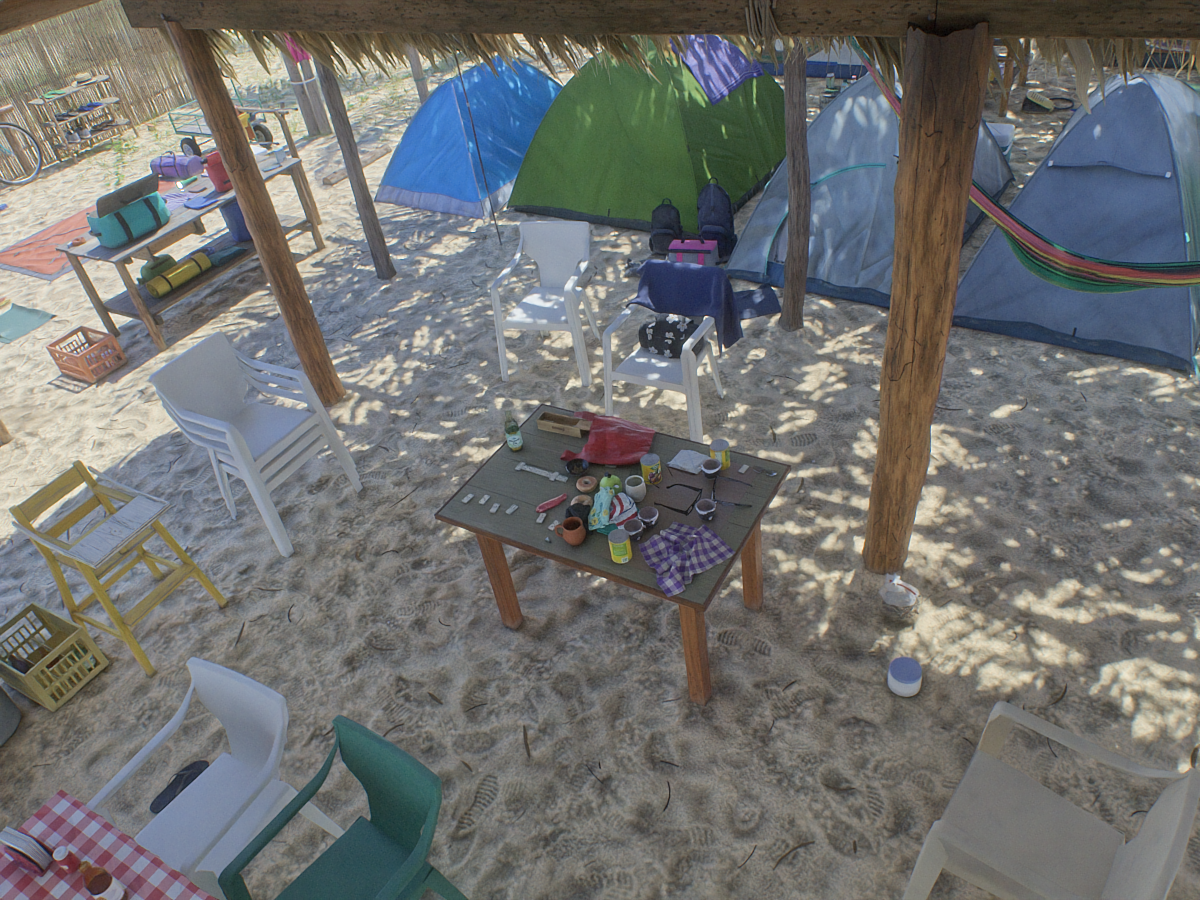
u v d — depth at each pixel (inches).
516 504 141.32
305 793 111.26
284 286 203.93
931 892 116.06
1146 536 156.83
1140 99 192.88
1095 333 197.44
